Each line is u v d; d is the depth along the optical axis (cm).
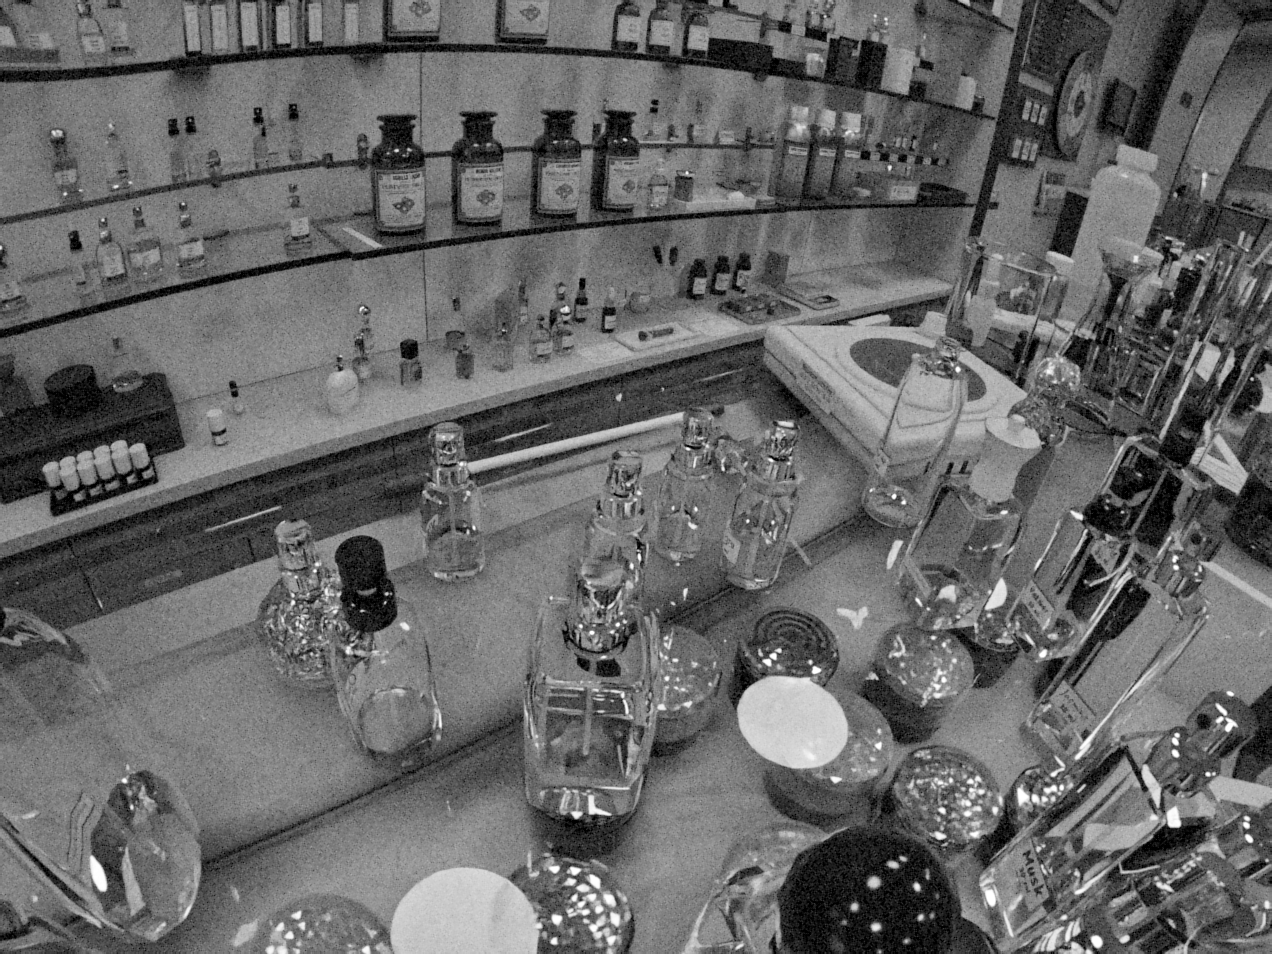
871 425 41.5
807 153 147.3
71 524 83.8
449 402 119.2
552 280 151.3
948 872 9.6
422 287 132.5
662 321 159.4
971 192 202.4
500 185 108.4
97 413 91.4
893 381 45.4
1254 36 516.9
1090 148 312.6
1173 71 308.3
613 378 145.2
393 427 113.2
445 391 122.5
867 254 223.0
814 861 10.0
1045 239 324.8
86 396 90.2
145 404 94.6
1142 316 123.9
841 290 195.4
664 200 130.4
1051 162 286.6
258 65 91.7
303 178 106.7
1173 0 297.1
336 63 99.3
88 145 81.4
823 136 149.3
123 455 87.5
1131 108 313.2
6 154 74.9
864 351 49.4
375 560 19.5
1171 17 306.9
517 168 131.4
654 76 138.3
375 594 20.5
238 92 92.1
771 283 189.3
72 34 72.9
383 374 126.3
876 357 48.7
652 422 45.4
